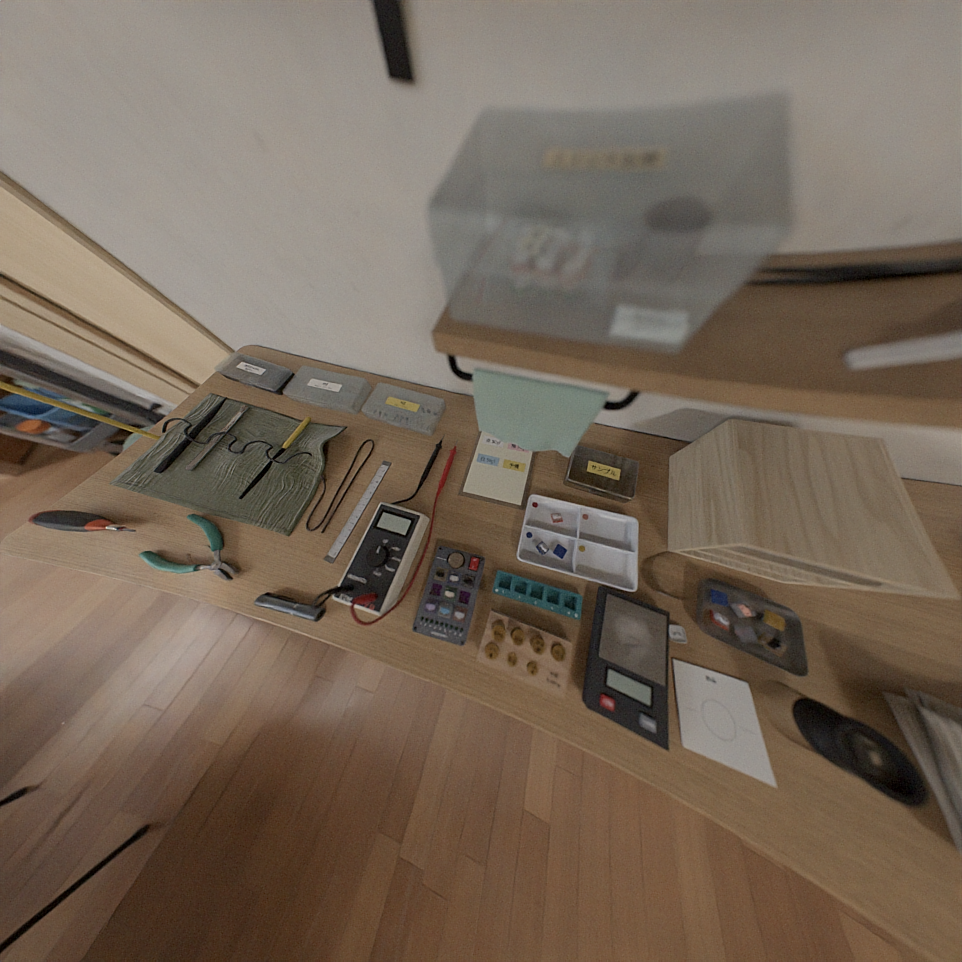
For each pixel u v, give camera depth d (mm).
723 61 138
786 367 142
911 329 147
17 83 255
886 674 256
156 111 228
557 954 707
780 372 141
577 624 272
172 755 872
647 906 727
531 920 721
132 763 874
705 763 231
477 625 274
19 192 344
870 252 173
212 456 370
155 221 313
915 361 139
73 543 327
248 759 853
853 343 146
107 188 302
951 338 133
